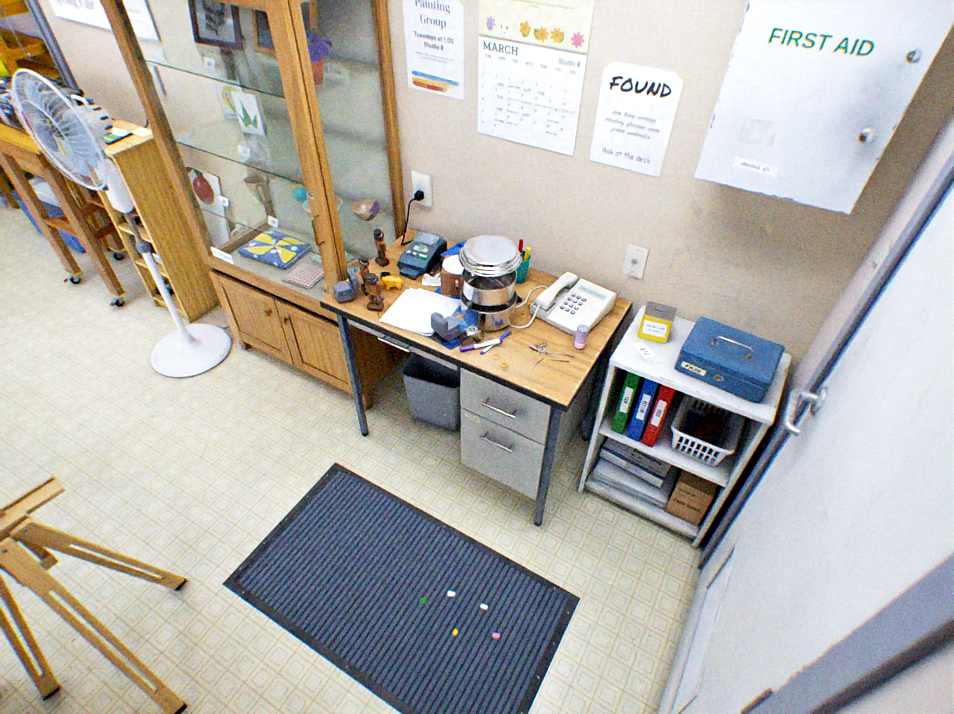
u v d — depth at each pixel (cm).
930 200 101.8
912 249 105.5
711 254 169.5
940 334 74.8
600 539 211.1
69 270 314.0
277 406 256.7
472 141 188.7
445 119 188.9
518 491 205.2
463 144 191.2
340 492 224.1
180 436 244.3
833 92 118.6
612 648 184.0
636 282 189.0
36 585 131.0
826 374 132.3
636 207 172.7
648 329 176.2
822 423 116.9
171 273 276.0
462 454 209.7
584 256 193.4
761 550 123.3
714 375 161.9
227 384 266.2
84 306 306.5
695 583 199.5
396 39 180.4
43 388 263.7
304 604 193.0
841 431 100.9
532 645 184.0
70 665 179.8
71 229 283.5
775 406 159.3
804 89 120.8
